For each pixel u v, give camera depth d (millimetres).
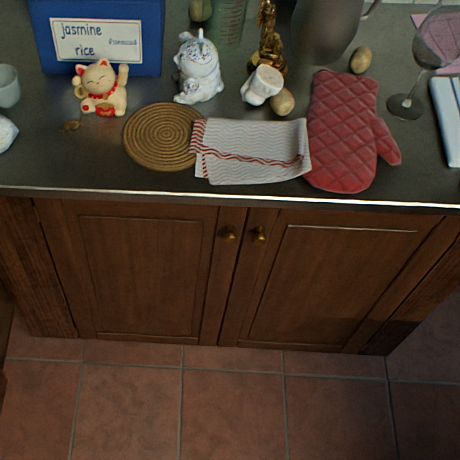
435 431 1626
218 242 1171
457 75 1136
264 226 1108
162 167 1019
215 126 1053
